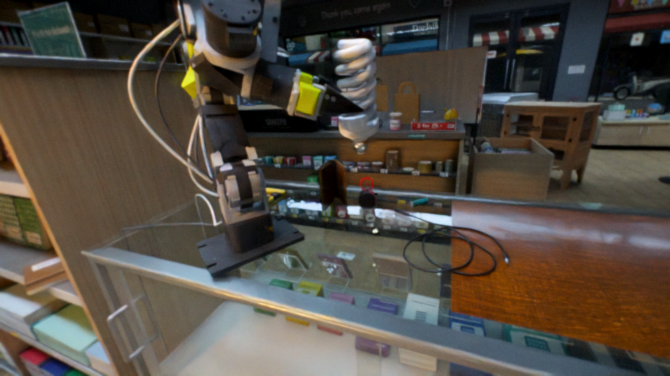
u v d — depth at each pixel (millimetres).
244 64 309
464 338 330
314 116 341
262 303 412
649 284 382
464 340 327
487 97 4065
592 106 2798
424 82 3369
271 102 360
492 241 505
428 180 2105
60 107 590
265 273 1076
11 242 979
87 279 657
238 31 266
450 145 1963
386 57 3439
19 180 618
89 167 645
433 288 1723
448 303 1601
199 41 303
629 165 3669
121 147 706
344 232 2447
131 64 706
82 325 927
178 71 839
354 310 381
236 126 509
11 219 949
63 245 611
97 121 654
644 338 307
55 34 774
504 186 1918
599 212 615
